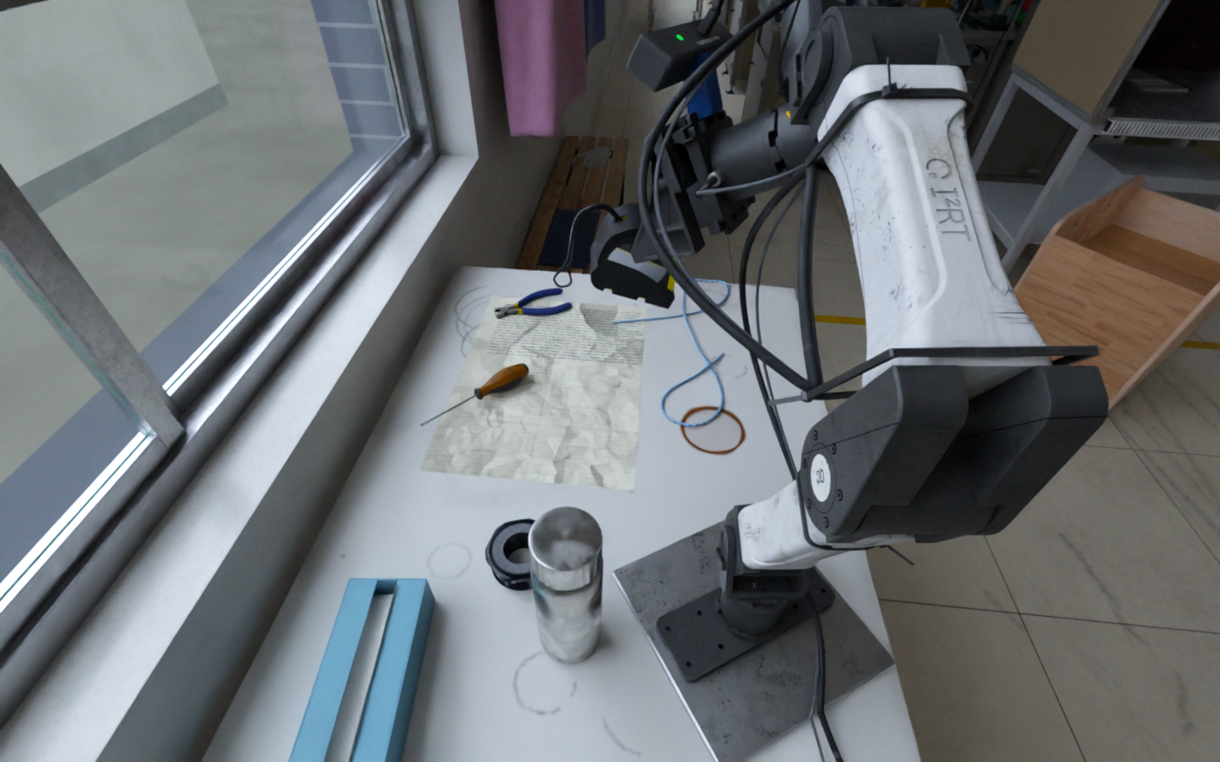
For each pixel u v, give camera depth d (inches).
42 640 18.99
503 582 25.39
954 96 11.71
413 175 45.84
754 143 16.75
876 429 10.04
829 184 125.24
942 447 9.83
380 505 28.87
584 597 19.48
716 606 24.19
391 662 21.47
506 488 29.72
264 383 29.37
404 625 22.49
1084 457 69.43
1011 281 97.74
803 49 13.98
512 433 32.49
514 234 67.64
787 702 22.04
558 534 18.96
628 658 23.57
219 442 26.47
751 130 16.86
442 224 43.42
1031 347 9.55
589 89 131.74
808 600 22.91
